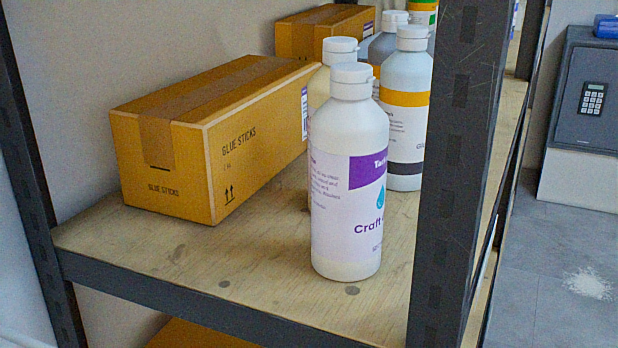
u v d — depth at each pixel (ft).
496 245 4.347
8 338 1.010
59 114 1.863
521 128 3.881
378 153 1.444
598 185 8.268
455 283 1.179
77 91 1.918
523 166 9.904
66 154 1.923
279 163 2.285
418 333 1.280
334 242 1.546
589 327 5.993
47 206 1.866
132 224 1.915
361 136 1.394
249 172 2.051
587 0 8.403
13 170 1.690
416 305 1.248
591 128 7.918
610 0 8.276
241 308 1.520
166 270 1.662
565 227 7.965
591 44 7.462
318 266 1.628
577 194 8.458
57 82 1.832
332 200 1.488
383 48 2.274
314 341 1.452
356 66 1.420
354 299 1.536
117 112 1.861
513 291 6.576
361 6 3.536
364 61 2.894
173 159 1.832
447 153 1.060
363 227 1.523
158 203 1.957
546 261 7.162
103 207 2.029
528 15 3.559
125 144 1.902
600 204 8.374
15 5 1.639
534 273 6.916
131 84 2.163
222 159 1.853
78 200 2.014
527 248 7.448
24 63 1.703
